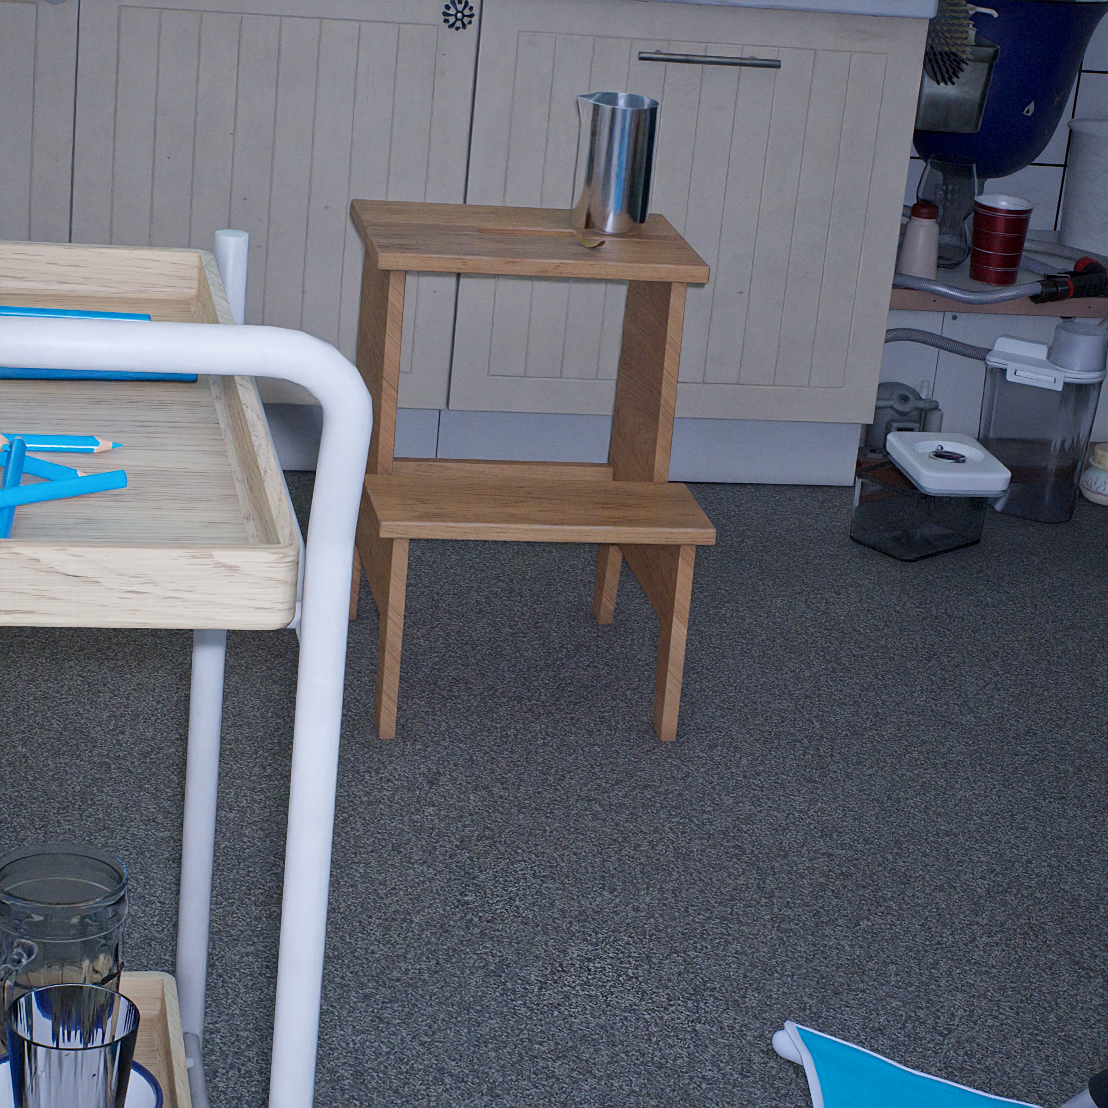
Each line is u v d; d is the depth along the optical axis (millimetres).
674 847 2852
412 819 2855
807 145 3746
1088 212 4396
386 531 2946
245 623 1308
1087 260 4207
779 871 2823
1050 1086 2474
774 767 3060
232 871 2711
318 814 1334
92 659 3162
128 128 3570
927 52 3754
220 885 2682
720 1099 2401
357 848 2782
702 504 3864
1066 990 2644
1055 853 2923
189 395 1604
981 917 2769
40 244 1768
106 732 2982
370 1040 2439
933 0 3672
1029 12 4146
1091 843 2954
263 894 2673
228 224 3639
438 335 3745
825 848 2883
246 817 2824
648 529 3003
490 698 3165
